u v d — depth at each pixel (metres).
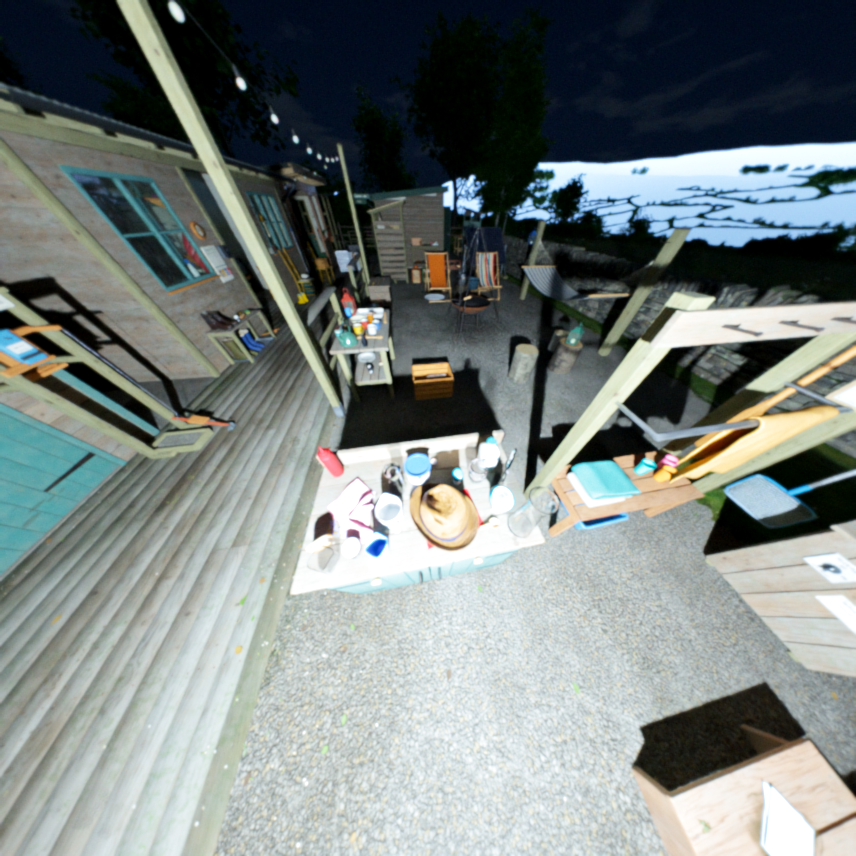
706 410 2.552
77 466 1.660
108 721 0.960
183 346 2.580
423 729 0.955
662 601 1.282
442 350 3.580
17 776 0.865
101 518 1.584
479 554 0.727
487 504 0.851
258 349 3.434
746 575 1.242
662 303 3.564
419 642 1.148
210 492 1.740
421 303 5.408
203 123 0.978
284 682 1.045
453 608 1.248
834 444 2.157
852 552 0.921
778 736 0.953
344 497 0.854
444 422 2.353
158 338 2.496
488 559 1.015
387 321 2.566
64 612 1.215
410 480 0.891
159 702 0.998
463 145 17.842
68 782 0.857
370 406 2.531
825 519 1.641
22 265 1.901
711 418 1.243
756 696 1.032
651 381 2.985
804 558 1.035
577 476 1.293
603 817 0.820
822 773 0.761
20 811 0.815
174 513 1.617
